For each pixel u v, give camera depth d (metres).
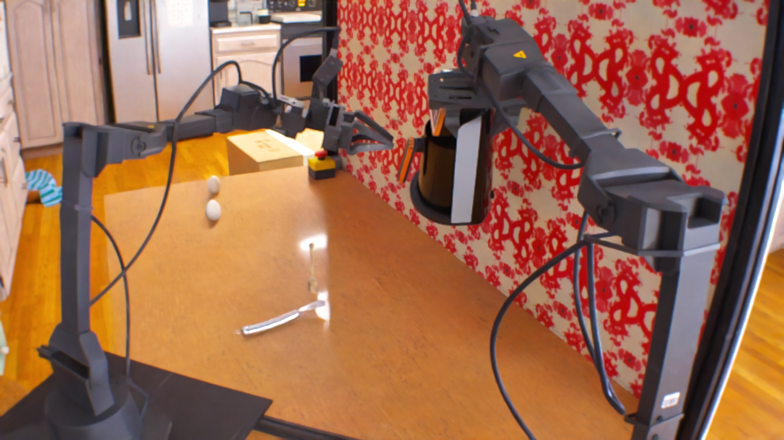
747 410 1.928
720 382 0.757
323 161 1.880
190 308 1.170
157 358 1.011
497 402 0.933
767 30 0.588
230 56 5.045
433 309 1.193
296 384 0.967
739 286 0.685
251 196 1.744
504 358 1.043
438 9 1.299
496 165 1.205
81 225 0.673
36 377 2.032
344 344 1.077
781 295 2.697
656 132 0.823
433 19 1.326
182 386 0.905
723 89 0.703
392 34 1.518
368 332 1.114
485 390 0.961
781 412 1.896
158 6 4.422
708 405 0.776
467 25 0.731
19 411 0.807
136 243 1.436
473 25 0.726
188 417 0.840
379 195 1.755
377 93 1.656
